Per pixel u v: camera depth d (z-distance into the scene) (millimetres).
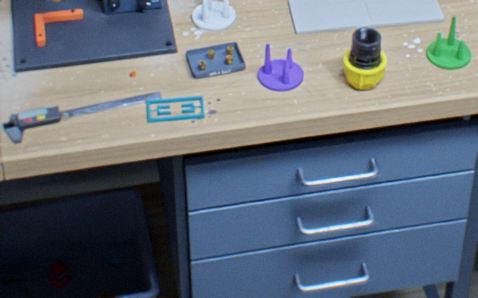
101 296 2360
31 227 2387
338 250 2029
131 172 2641
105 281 2402
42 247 2430
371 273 2087
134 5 1936
